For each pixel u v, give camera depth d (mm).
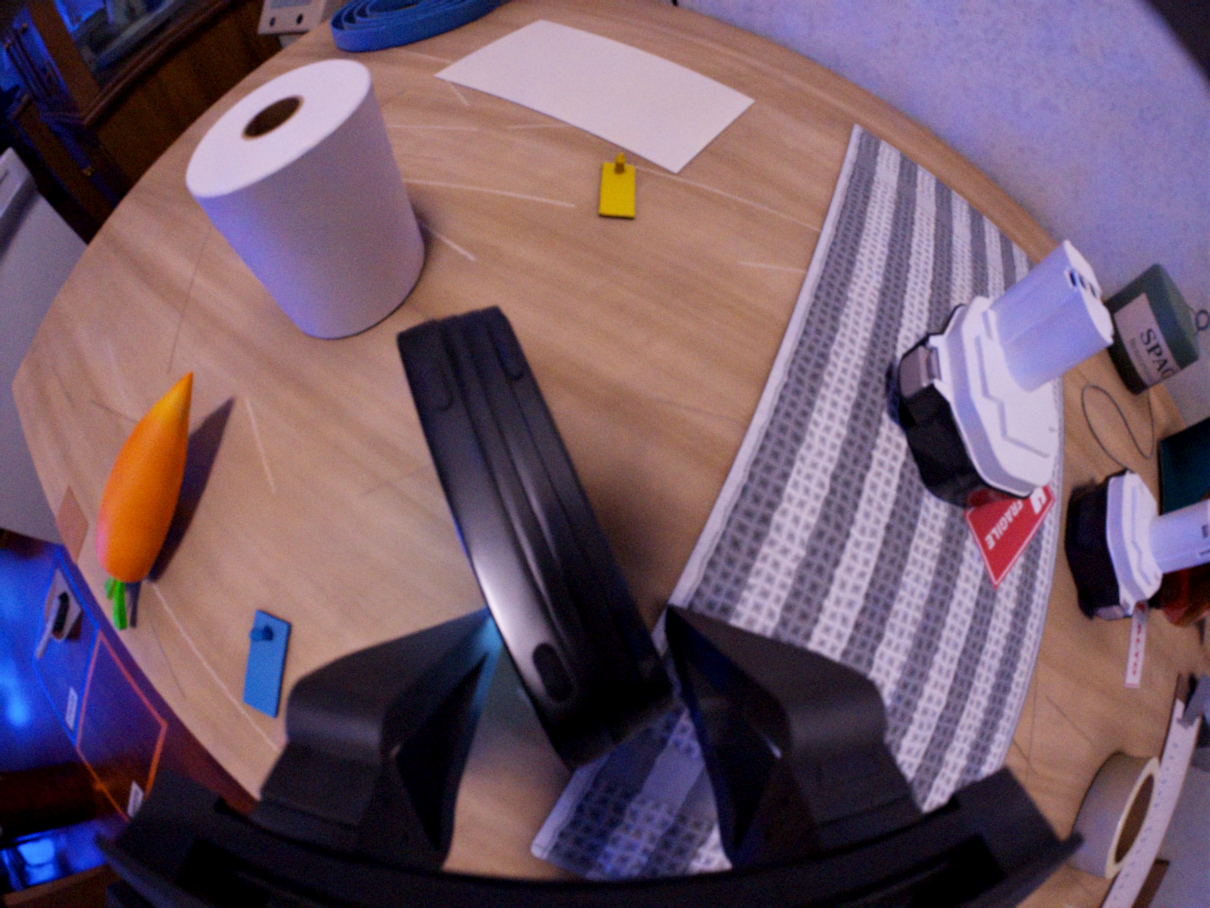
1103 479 227
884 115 317
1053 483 215
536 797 157
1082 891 117
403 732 67
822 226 253
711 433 206
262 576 170
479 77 274
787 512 195
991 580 192
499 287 219
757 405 212
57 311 196
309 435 191
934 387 173
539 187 241
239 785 693
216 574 167
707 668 101
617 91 276
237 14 419
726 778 87
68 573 743
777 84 306
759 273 235
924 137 317
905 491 203
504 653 173
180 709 144
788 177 264
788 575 187
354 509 183
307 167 116
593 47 297
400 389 200
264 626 161
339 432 192
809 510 196
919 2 223
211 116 265
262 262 143
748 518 193
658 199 245
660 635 177
